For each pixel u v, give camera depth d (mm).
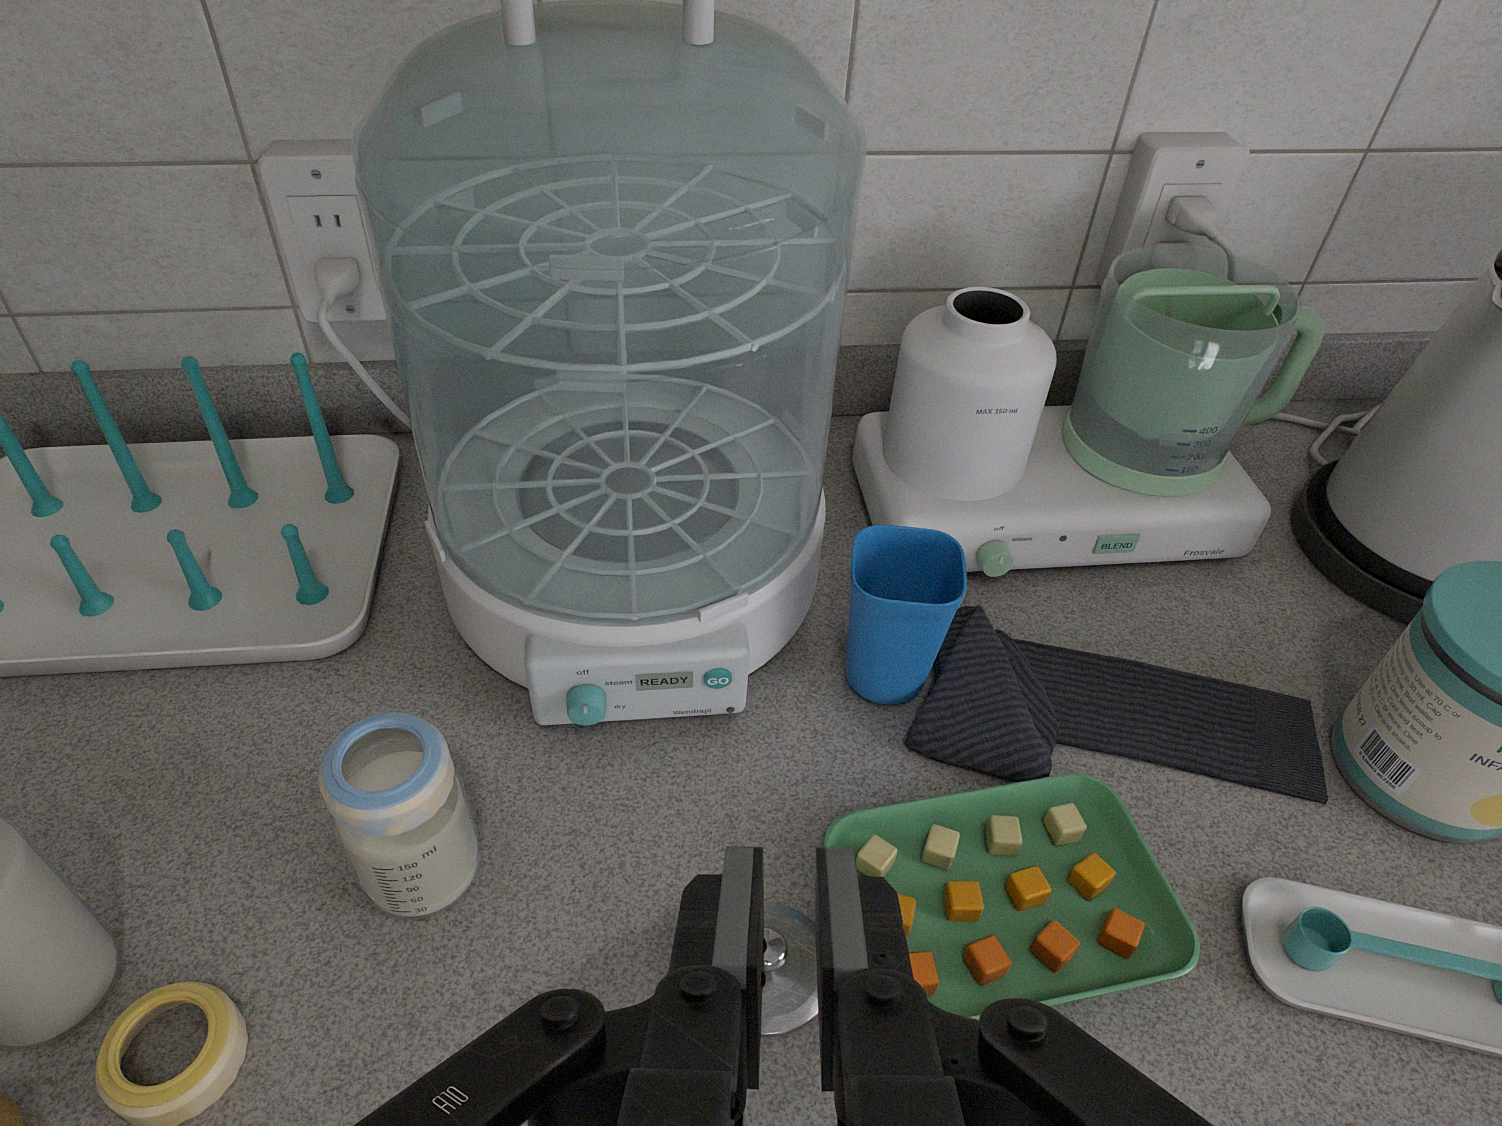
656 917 504
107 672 607
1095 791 550
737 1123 138
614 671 541
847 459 786
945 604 532
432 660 623
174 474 743
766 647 595
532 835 536
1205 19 650
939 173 705
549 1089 122
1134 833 526
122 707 588
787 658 634
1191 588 692
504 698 603
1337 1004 478
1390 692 538
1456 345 610
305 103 627
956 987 479
